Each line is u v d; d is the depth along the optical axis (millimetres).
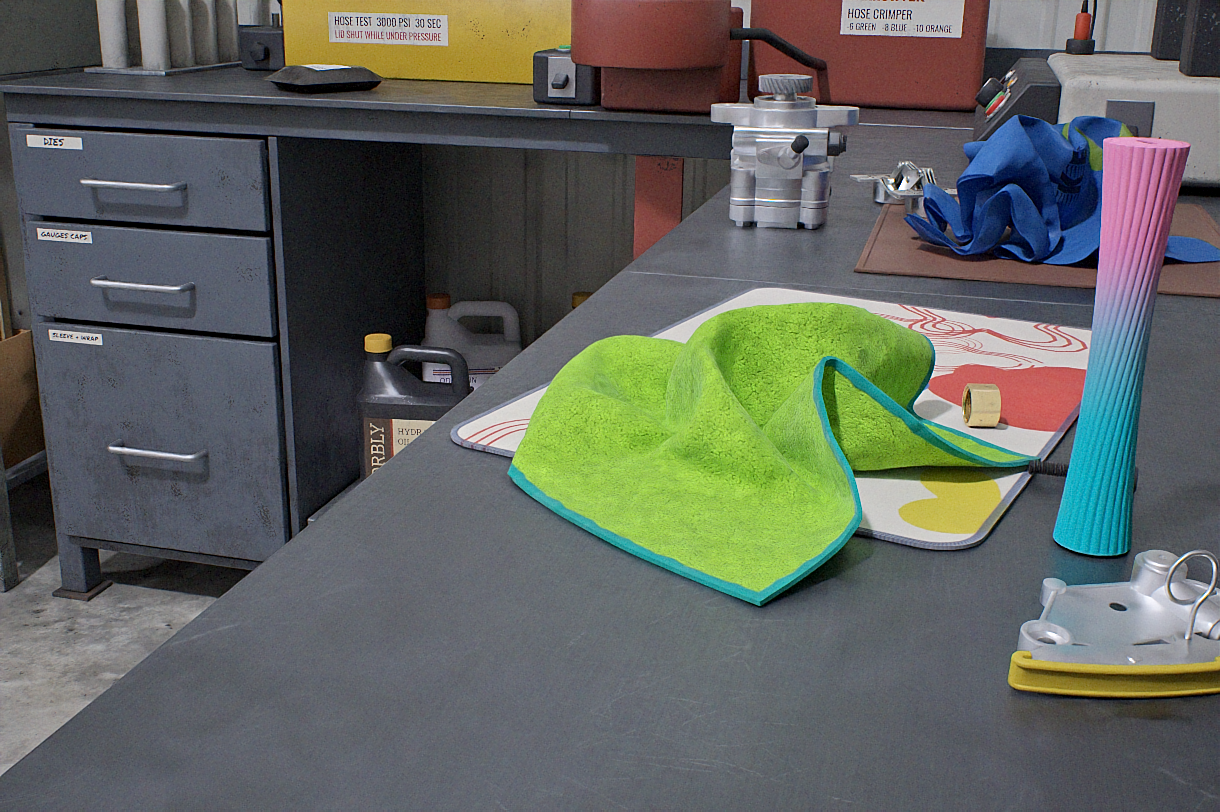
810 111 1043
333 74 2082
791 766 347
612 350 622
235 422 2208
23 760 343
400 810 326
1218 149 1223
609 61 1710
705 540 477
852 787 338
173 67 2408
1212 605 410
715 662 398
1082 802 334
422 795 332
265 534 2257
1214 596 428
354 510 503
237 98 2024
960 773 345
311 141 2169
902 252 969
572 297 2559
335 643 405
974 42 1914
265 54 2435
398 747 352
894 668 396
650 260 938
